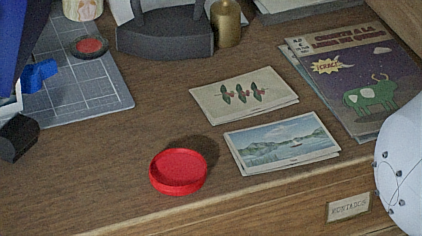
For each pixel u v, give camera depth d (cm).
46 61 146.9
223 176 128.9
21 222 121.8
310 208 135.1
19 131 131.5
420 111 77.7
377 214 140.6
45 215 122.8
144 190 126.7
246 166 129.8
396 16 157.5
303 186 130.0
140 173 129.5
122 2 166.3
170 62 152.0
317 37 156.6
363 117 138.4
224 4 153.6
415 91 143.7
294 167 130.3
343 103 141.3
